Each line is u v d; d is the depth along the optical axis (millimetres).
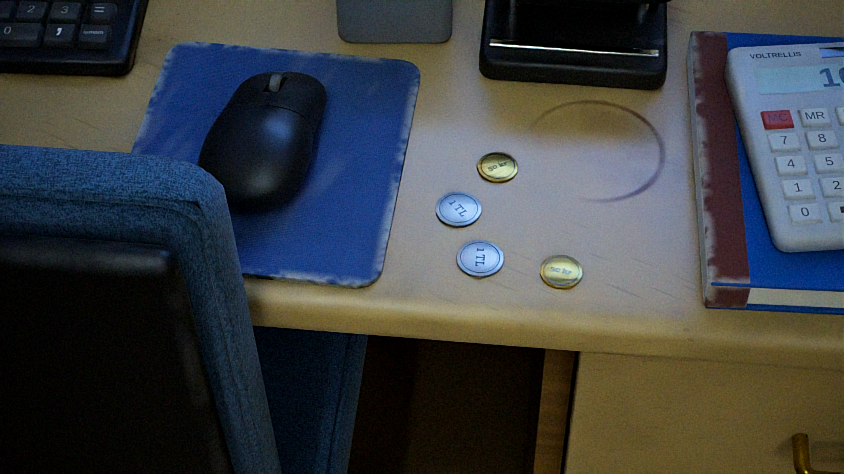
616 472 937
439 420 1658
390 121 899
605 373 859
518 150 888
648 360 845
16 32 928
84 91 922
